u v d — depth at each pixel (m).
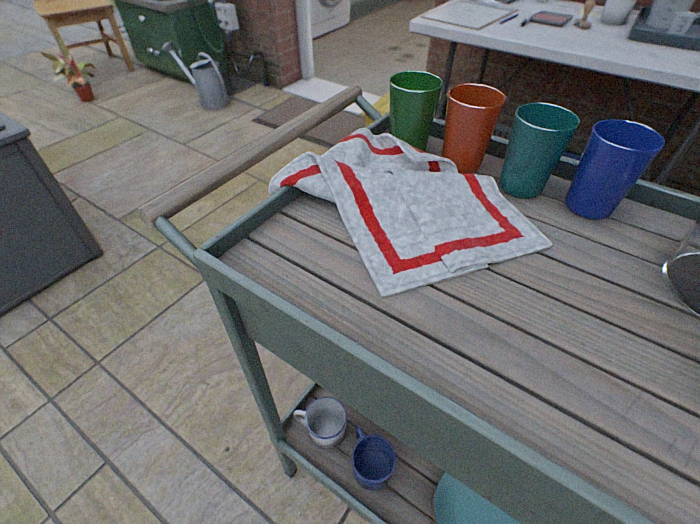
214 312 1.378
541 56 1.172
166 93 2.650
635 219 0.504
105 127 2.312
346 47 3.321
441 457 0.399
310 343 0.379
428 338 0.387
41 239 1.355
